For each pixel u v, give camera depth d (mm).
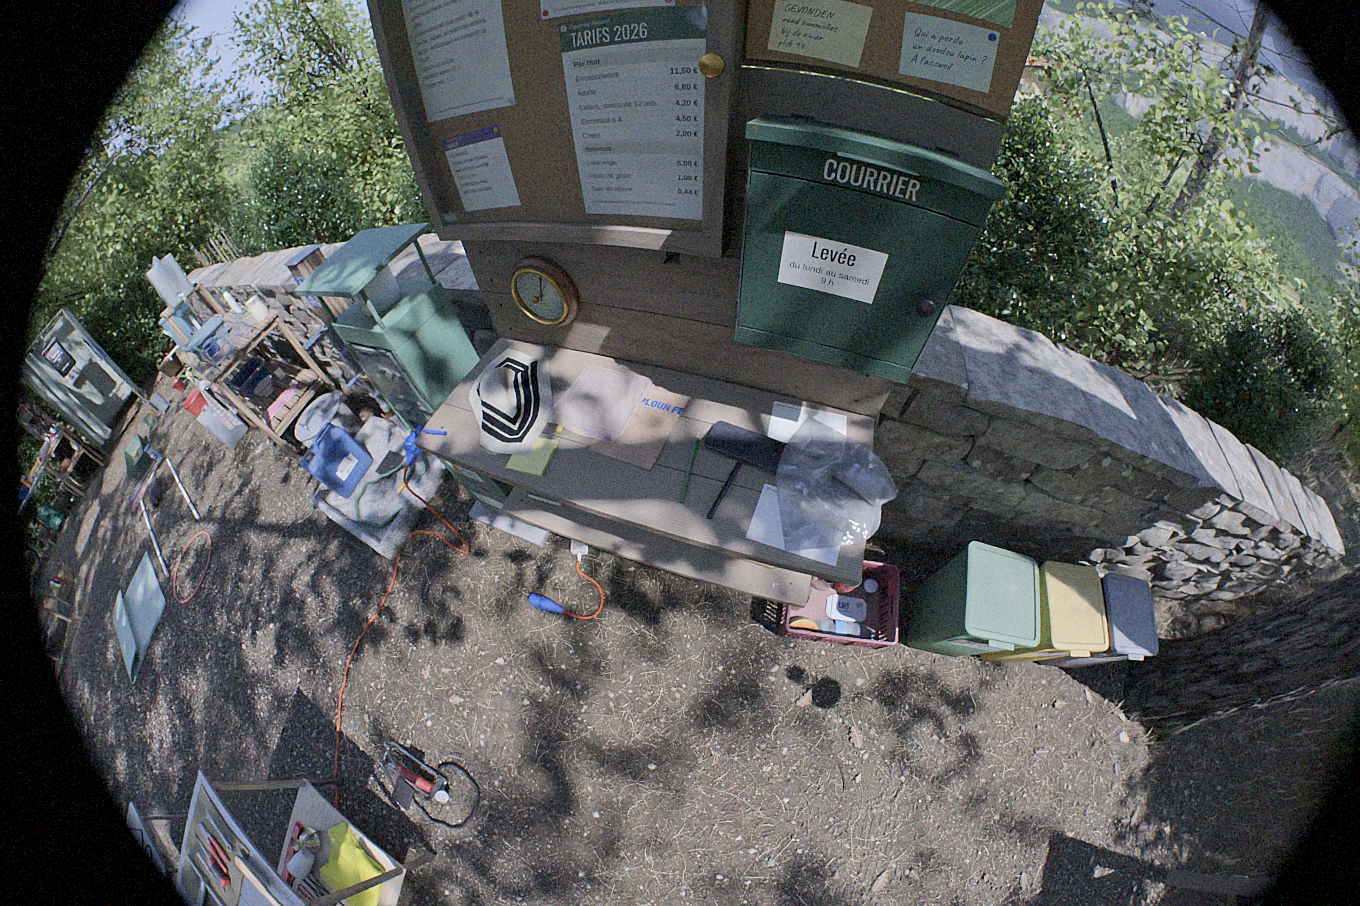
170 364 1784
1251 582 896
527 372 754
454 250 1138
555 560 1440
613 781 985
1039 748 990
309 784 606
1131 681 1055
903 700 1170
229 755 603
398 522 1362
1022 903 601
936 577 1233
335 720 905
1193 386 1487
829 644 1302
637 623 1316
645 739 1083
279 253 1489
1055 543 1204
